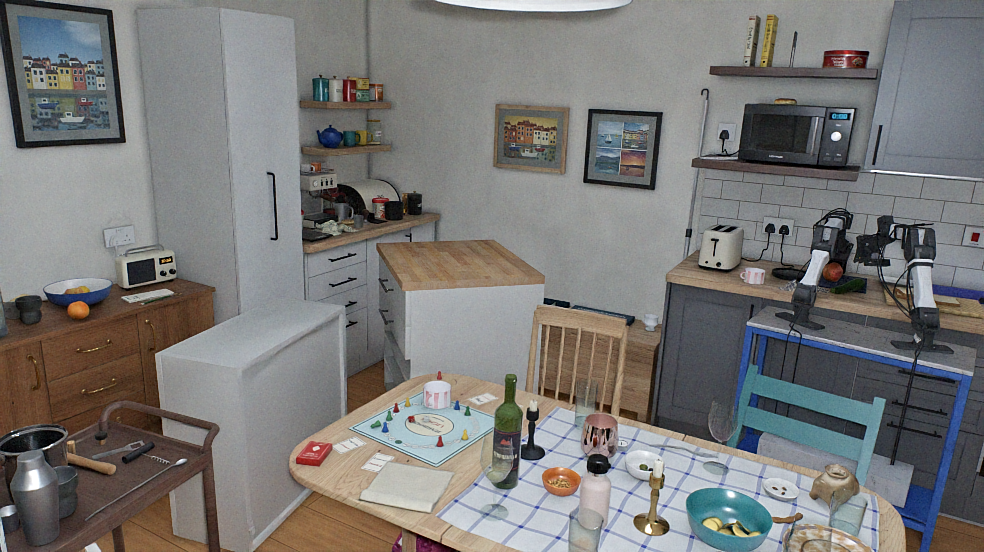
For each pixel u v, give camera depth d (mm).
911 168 2890
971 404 2753
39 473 1458
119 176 3182
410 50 4379
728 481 1798
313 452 1826
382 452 1875
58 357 2645
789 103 3177
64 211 2989
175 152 3197
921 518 2555
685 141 3650
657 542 1540
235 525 2517
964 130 2777
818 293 2988
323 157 4348
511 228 4296
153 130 3241
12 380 2510
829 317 2947
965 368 2374
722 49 3460
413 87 4429
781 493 1737
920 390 2834
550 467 1831
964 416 2782
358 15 4414
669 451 1938
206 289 3195
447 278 2922
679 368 3344
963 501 2902
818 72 3061
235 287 3194
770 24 3148
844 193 3320
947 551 2717
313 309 2966
